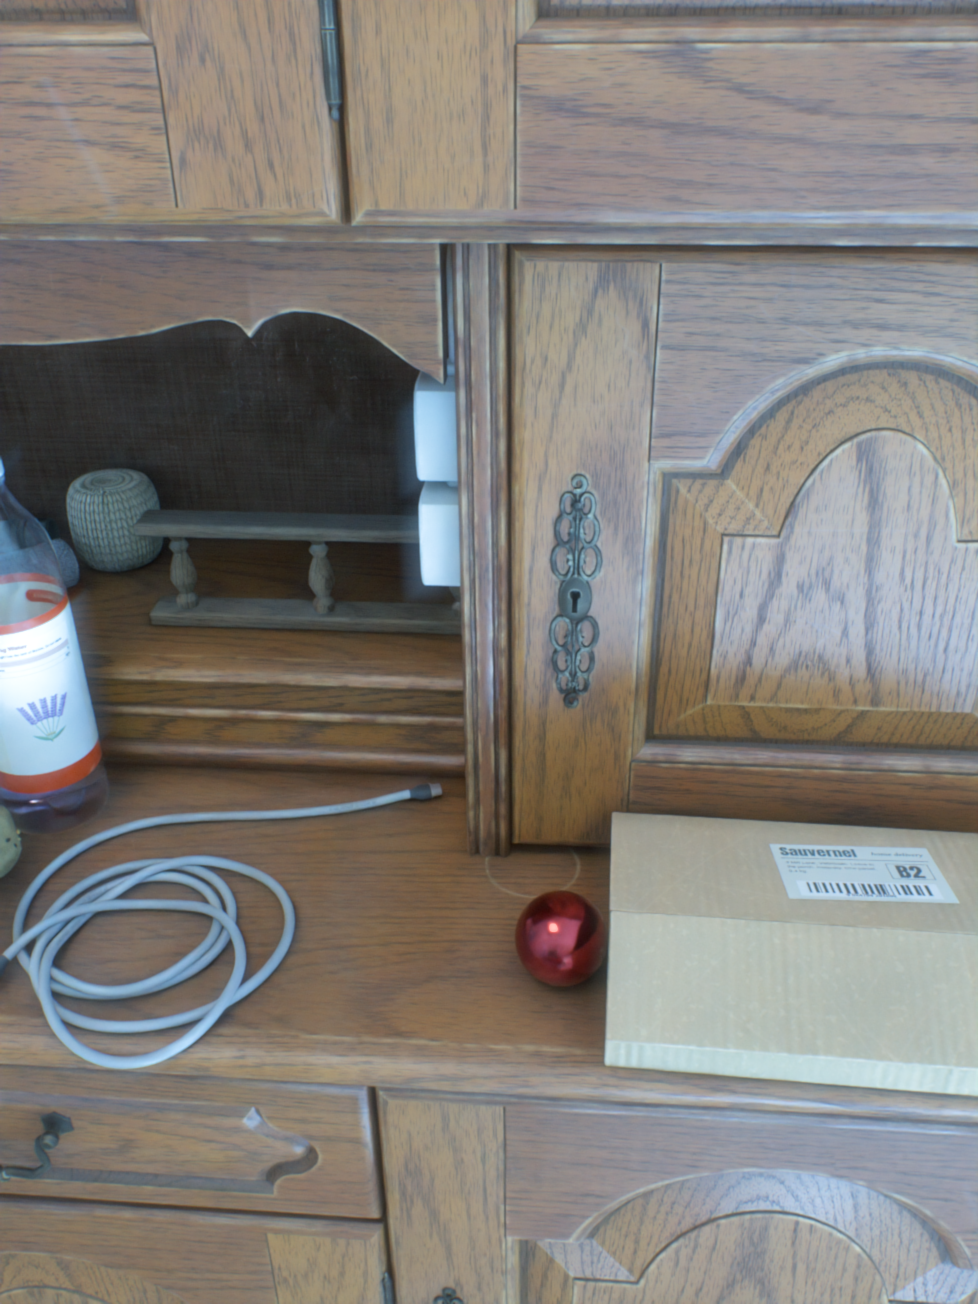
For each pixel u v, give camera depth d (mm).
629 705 767
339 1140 749
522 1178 753
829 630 730
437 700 891
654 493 694
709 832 778
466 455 690
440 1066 687
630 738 780
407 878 824
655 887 713
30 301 663
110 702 915
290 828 872
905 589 711
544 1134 730
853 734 777
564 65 525
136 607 962
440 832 866
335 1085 726
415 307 647
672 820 793
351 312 651
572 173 548
